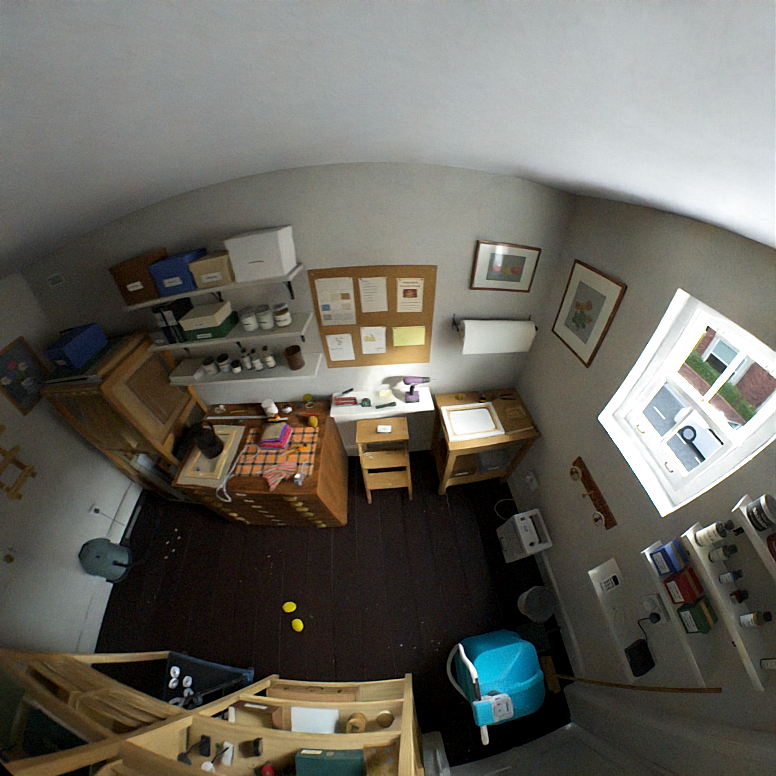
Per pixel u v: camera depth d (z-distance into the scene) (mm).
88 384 624
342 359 1546
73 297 692
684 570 486
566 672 866
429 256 1225
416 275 1273
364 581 1436
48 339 664
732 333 536
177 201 707
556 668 903
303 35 90
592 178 574
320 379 1641
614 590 755
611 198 809
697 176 222
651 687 352
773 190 110
